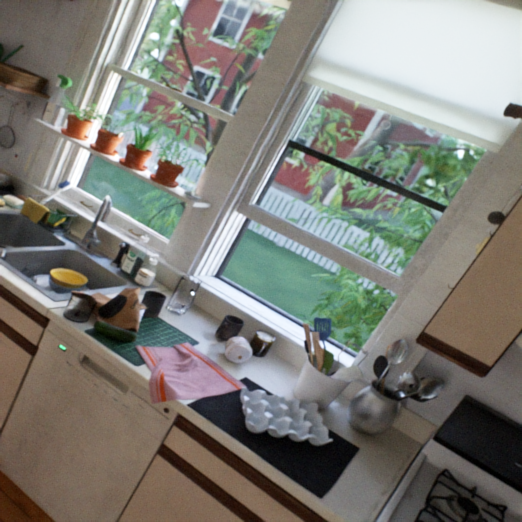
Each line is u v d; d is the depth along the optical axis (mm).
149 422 1679
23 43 2694
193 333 2061
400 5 1860
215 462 1575
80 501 1863
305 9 1981
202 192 2263
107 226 2542
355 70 1953
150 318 2035
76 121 2401
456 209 1864
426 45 1833
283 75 2045
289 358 2144
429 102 1846
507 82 1730
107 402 1760
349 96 1969
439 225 1895
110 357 1702
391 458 1755
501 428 1739
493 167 1756
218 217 2256
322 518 1431
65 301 1909
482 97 1768
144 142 2318
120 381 1760
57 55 2595
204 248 2307
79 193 2676
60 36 2575
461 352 1534
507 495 1743
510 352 1783
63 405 1858
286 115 2115
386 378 1968
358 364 1902
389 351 1866
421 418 1923
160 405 1652
